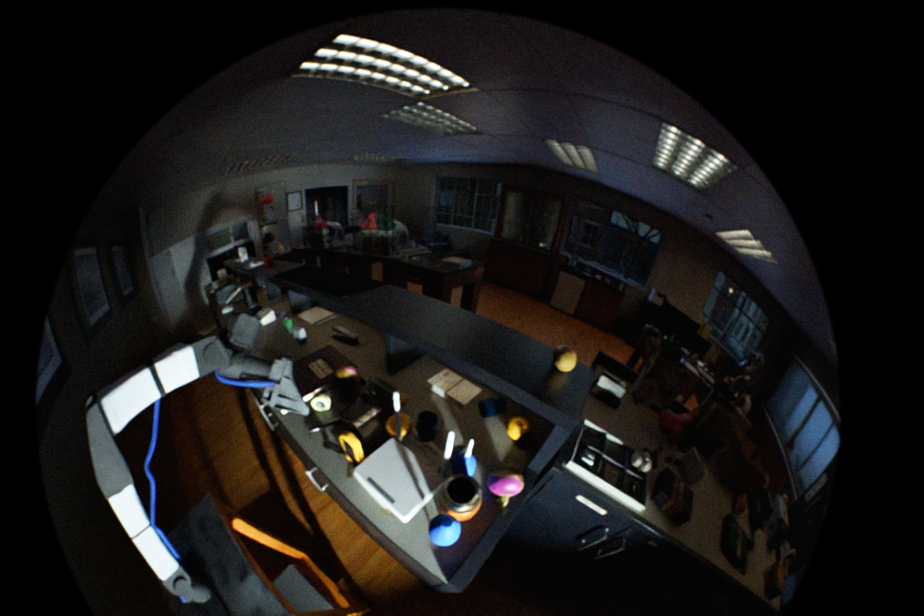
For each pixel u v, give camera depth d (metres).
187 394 1.745
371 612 0.900
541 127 1.032
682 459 0.565
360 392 0.742
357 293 0.767
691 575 0.366
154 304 1.438
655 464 0.555
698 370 1.511
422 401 0.735
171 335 1.883
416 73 0.449
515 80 0.408
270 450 1.480
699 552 0.340
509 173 2.966
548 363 0.552
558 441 0.480
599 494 0.504
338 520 1.229
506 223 3.704
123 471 0.115
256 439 1.524
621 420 0.694
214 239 2.269
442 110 1.015
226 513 0.457
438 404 0.732
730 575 0.233
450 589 0.448
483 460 0.607
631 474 0.530
